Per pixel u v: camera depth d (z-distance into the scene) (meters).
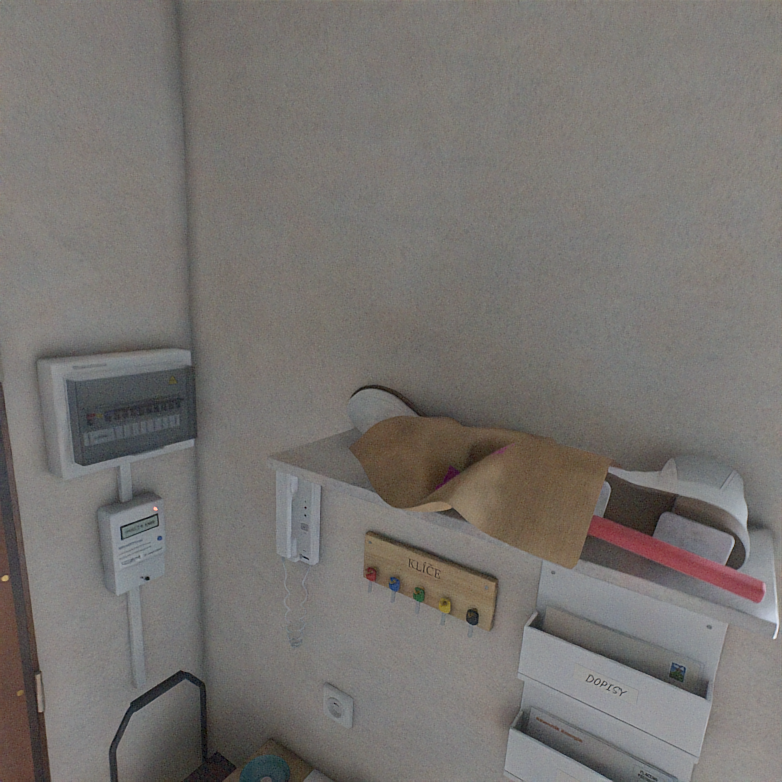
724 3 0.618
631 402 0.750
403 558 1.014
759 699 0.730
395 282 0.931
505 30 0.753
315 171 0.983
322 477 0.776
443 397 0.919
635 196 0.700
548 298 0.788
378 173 0.910
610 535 0.547
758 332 0.653
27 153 0.935
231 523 1.324
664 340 0.712
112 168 1.055
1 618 1.014
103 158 1.038
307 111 0.968
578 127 0.723
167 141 1.137
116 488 1.192
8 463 0.991
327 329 1.036
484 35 0.770
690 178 0.663
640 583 0.548
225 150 1.101
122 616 1.268
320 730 1.277
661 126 0.671
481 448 0.726
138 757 1.390
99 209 1.049
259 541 1.275
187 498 1.360
